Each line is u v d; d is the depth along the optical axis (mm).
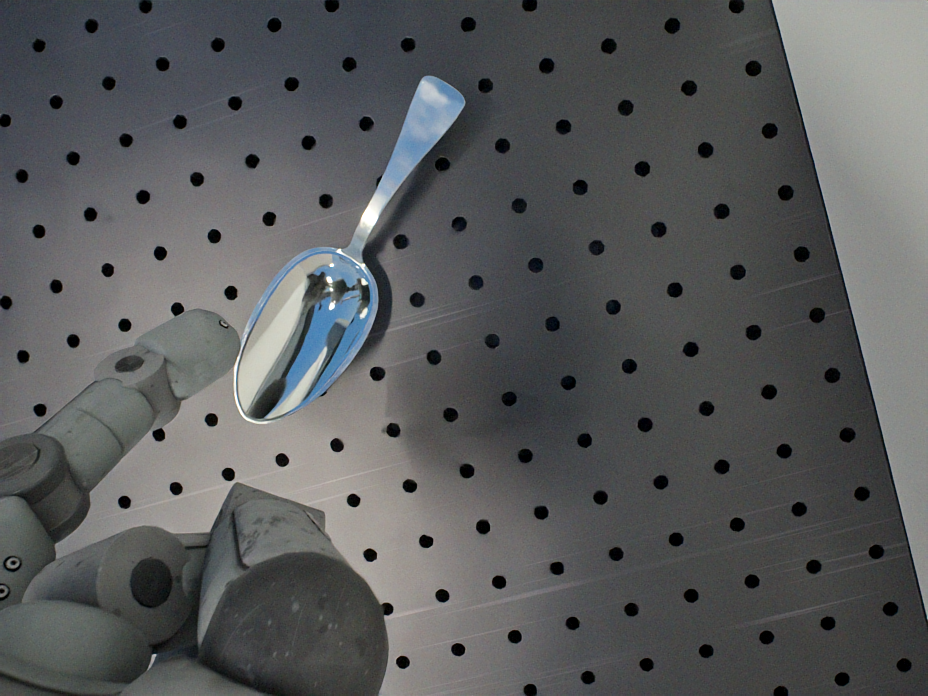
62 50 249
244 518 107
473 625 252
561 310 240
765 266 232
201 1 242
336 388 250
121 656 87
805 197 229
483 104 236
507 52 234
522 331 242
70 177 252
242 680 63
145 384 171
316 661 65
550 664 251
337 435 251
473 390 245
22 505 135
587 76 232
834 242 230
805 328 233
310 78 241
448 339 244
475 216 240
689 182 232
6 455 144
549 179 236
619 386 240
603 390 241
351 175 243
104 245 253
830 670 241
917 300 192
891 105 179
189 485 258
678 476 241
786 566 240
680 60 229
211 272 250
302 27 240
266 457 254
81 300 256
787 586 240
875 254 206
